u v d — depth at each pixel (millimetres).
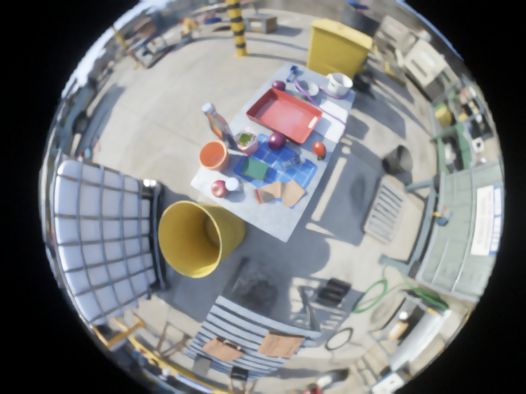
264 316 528
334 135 619
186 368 825
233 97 1344
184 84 1405
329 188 1220
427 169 1253
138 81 1526
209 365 397
